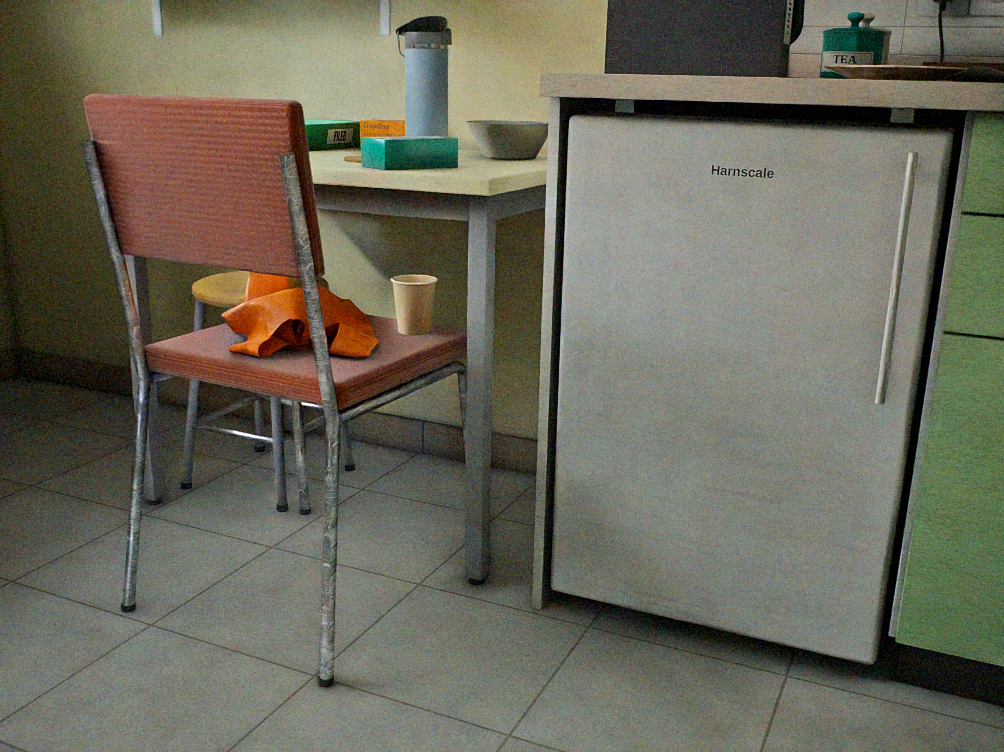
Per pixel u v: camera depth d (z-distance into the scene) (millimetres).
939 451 1381
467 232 2273
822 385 1444
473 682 1533
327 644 1504
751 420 1502
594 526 1661
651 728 1432
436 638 1652
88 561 1883
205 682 1516
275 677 1533
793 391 1464
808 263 1409
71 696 1472
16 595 1753
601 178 1505
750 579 1568
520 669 1570
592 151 1500
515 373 2313
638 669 1577
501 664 1582
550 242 1567
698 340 1505
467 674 1554
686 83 1380
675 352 1525
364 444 2522
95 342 2862
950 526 1401
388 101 2273
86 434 2546
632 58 1487
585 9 2032
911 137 1312
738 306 1466
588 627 1696
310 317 1389
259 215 1375
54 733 1388
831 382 1438
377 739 1395
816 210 1386
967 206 1289
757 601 1572
